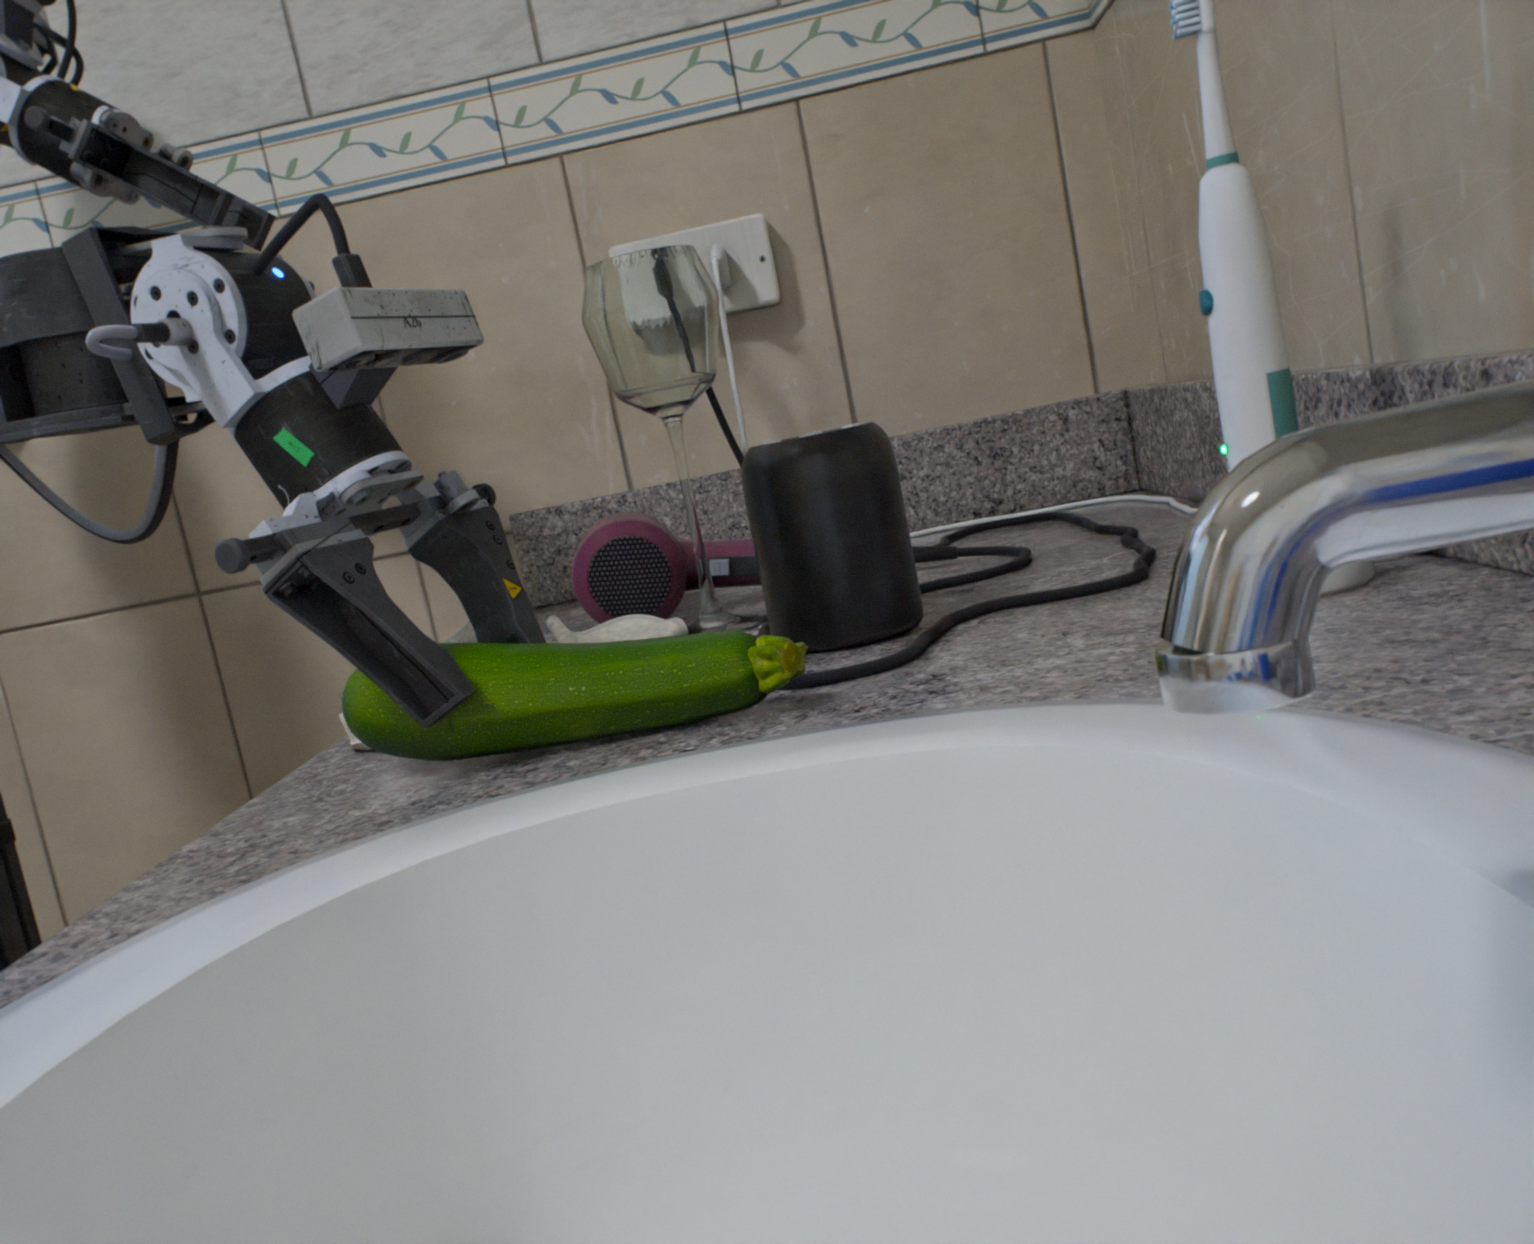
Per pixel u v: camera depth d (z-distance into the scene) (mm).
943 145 1164
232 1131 367
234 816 599
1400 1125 309
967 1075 435
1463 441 212
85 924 472
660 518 1210
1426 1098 298
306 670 1277
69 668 1296
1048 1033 423
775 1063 448
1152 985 396
